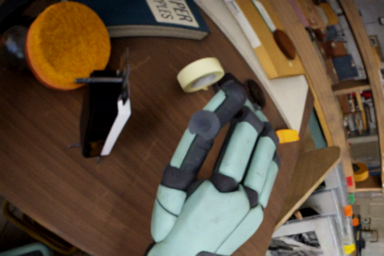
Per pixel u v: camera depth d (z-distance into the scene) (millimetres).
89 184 124
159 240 114
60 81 61
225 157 94
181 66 164
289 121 389
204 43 178
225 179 95
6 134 53
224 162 94
